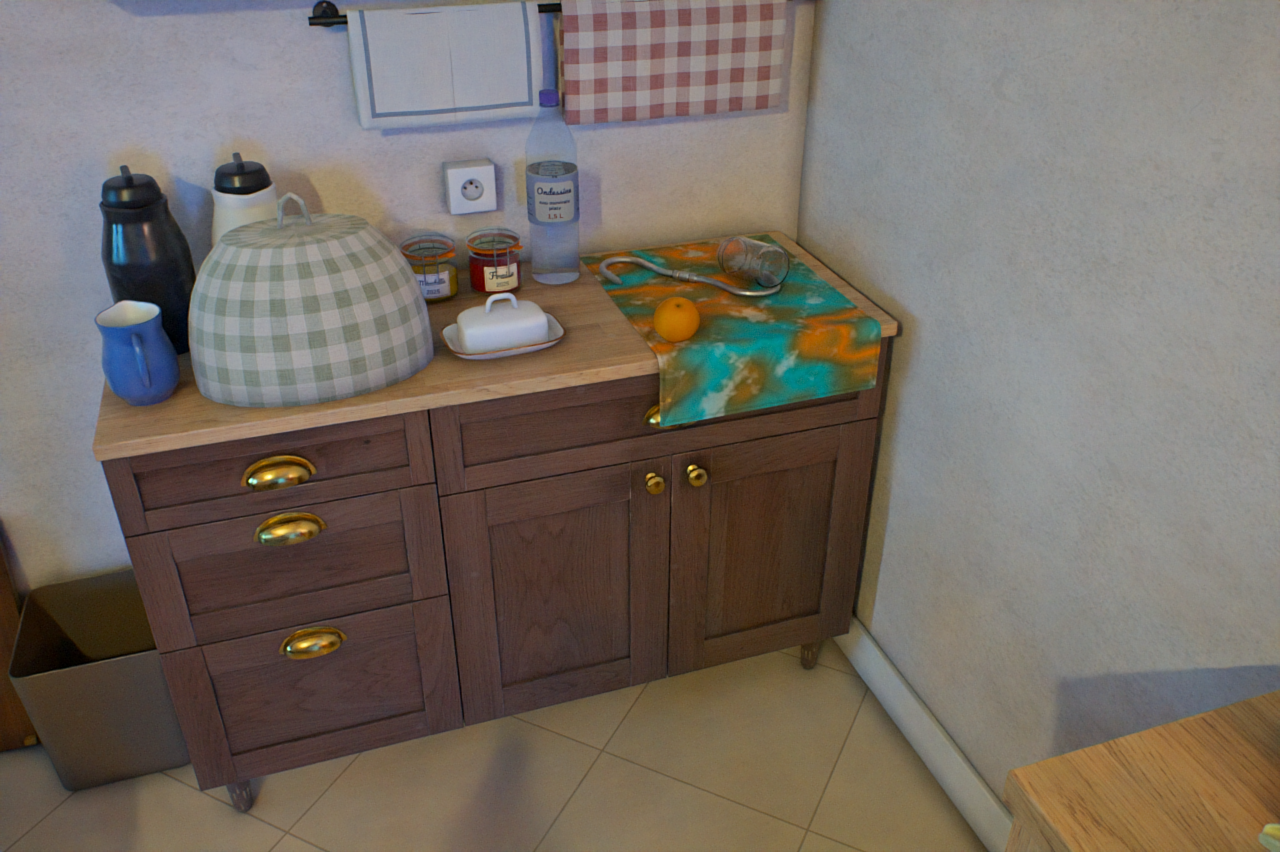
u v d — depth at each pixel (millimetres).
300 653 1655
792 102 1992
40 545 1935
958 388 1683
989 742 1766
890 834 1829
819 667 2179
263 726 1742
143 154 1676
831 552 1962
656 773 1943
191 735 1694
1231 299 1160
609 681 1938
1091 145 1322
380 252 1489
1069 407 1441
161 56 1618
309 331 1445
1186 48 1162
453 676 1811
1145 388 1303
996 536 1651
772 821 1852
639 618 1886
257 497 1528
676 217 2030
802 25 1925
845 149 1896
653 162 1960
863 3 1762
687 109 1853
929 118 1638
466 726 1877
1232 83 1114
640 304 1782
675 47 1795
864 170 1846
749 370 1667
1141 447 1325
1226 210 1148
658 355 1616
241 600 1612
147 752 1908
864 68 1792
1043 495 1525
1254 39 1081
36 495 1887
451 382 1548
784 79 1965
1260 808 898
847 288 1844
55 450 1859
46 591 1952
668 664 1967
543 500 1694
